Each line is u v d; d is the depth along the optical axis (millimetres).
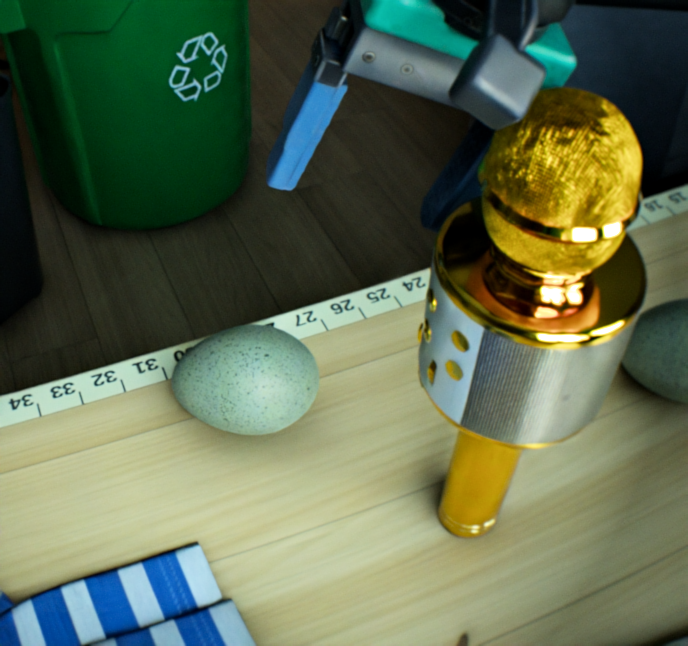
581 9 1307
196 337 1706
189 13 1589
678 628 344
